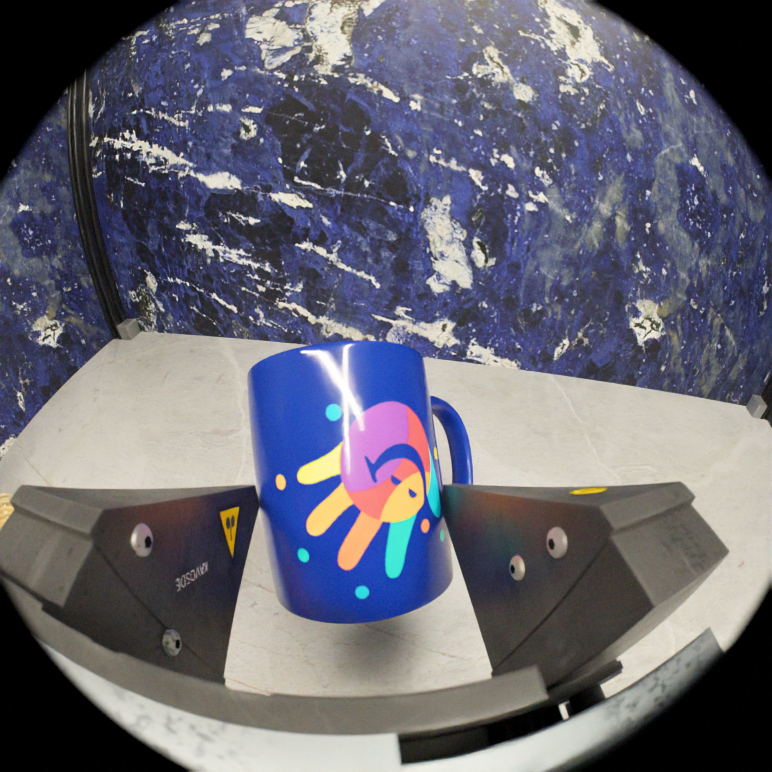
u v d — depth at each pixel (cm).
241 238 33.0
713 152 14.6
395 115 22.8
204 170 28.1
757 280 19.9
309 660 14.3
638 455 25.7
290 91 22.0
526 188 24.6
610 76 14.9
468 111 21.3
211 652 5.5
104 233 34.5
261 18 16.0
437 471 12.9
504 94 19.5
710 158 15.3
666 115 14.9
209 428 29.1
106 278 38.4
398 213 28.8
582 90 17.0
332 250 32.3
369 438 10.9
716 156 14.7
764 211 14.6
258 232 32.2
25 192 18.4
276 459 11.1
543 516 5.7
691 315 26.4
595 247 26.1
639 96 15.0
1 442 21.6
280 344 40.7
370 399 11.3
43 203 22.6
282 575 10.7
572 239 26.3
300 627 16.0
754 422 27.0
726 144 13.0
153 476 24.1
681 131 15.2
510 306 32.2
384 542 10.3
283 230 31.7
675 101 13.3
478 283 31.5
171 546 5.1
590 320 30.8
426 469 12.0
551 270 28.8
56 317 31.2
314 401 11.0
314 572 10.0
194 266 36.2
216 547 7.4
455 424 18.1
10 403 23.6
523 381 34.8
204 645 5.3
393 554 10.3
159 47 16.6
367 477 10.6
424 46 17.8
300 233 31.7
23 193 18.1
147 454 25.9
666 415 29.7
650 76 12.9
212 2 13.4
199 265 36.0
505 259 29.4
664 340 29.4
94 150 25.5
